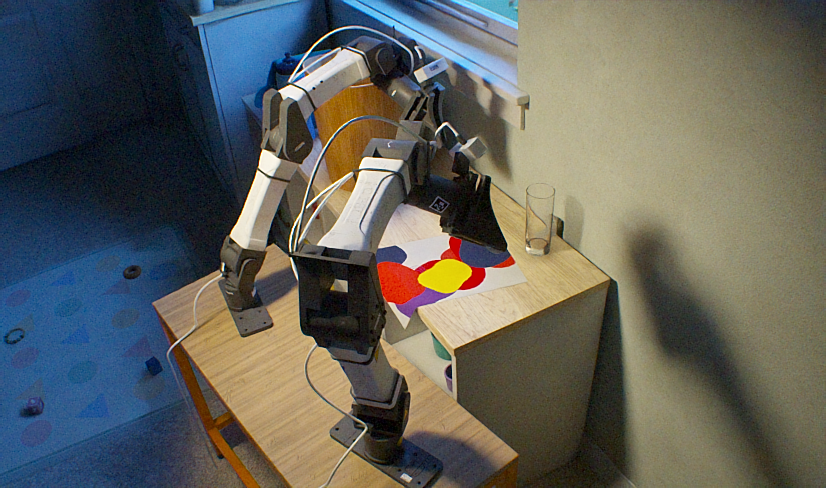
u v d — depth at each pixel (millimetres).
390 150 931
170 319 1411
